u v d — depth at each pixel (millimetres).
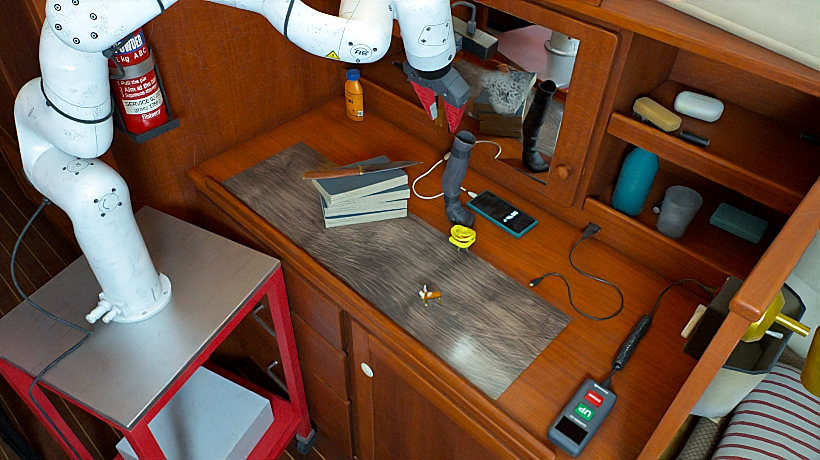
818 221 605
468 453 1071
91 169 901
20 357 1017
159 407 991
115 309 1054
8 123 1912
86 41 721
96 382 985
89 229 927
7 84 1520
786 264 559
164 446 1401
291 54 1469
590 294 1150
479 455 1044
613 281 1176
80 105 828
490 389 990
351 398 1408
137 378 992
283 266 1238
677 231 1214
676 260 1150
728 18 918
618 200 1228
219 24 1282
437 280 1165
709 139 1086
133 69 1083
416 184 1384
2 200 2505
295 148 1475
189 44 1253
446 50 851
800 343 1333
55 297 1115
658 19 957
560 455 910
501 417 928
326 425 1600
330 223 1262
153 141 1304
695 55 1188
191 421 1450
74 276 1154
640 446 924
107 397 965
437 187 1378
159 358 1022
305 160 1440
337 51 782
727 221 1207
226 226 1367
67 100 820
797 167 1029
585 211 1250
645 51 1065
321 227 1268
